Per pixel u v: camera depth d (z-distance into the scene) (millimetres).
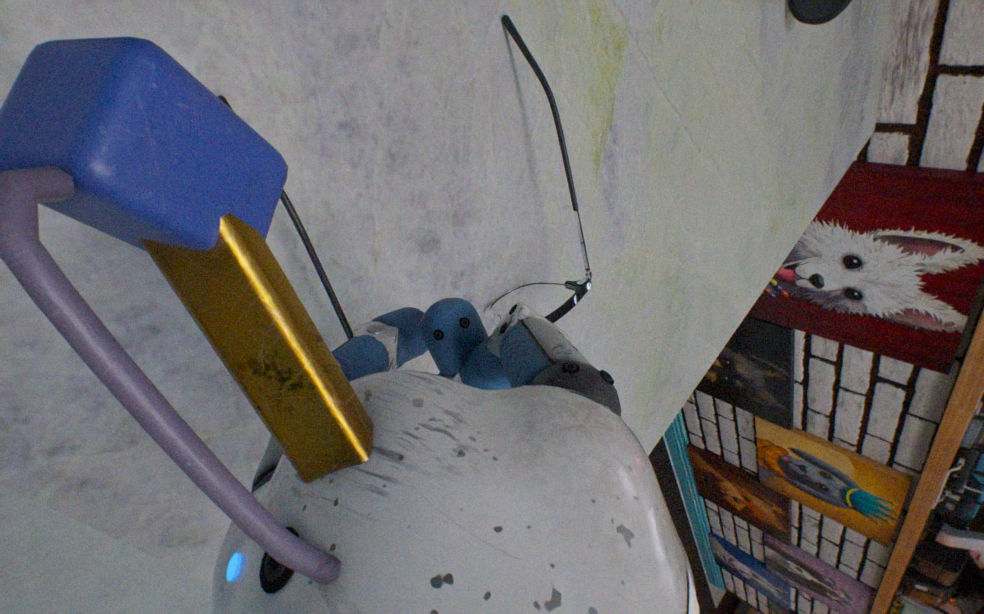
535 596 66
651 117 370
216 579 90
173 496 217
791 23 477
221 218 63
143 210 55
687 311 506
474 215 284
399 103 234
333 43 207
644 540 78
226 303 66
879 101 869
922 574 2157
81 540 862
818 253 1131
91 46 54
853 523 1843
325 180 221
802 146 586
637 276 422
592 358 411
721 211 493
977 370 1062
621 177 367
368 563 66
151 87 53
